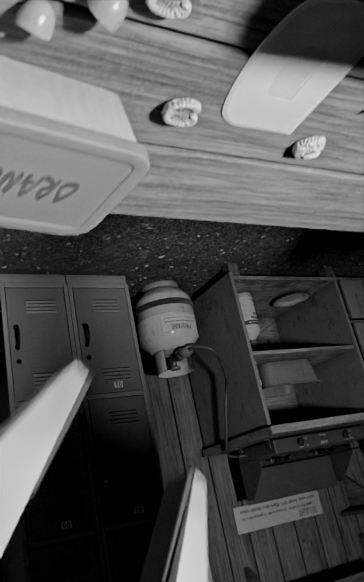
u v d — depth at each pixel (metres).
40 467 0.108
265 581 2.769
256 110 0.494
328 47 0.439
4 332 2.271
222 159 0.562
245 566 2.754
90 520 2.112
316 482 2.943
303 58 0.445
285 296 3.050
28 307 2.363
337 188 0.665
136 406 2.393
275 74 0.456
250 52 0.439
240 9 0.390
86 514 2.115
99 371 2.385
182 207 0.634
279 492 2.818
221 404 2.768
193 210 0.645
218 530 2.771
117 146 0.398
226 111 0.487
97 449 2.239
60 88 0.400
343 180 0.649
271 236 2.574
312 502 3.078
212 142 0.529
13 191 0.422
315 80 0.472
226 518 2.816
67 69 0.410
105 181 0.434
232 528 2.808
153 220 2.210
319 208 0.705
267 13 0.398
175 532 0.129
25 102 0.372
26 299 2.374
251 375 2.550
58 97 0.394
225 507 2.839
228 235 2.473
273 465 2.793
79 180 0.425
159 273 2.719
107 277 2.614
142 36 0.395
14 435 0.108
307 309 3.218
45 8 0.343
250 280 2.775
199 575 0.125
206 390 2.892
